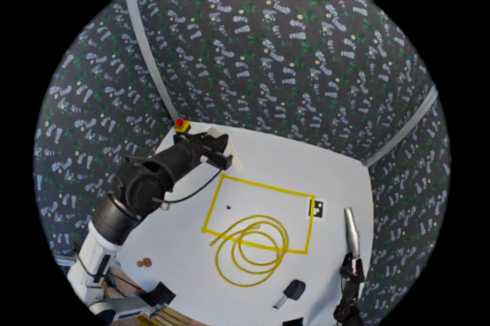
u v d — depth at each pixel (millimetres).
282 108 447
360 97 261
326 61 227
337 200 425
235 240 371
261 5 136
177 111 609
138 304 102
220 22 200
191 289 276
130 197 99
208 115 592
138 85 333
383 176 351
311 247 347
